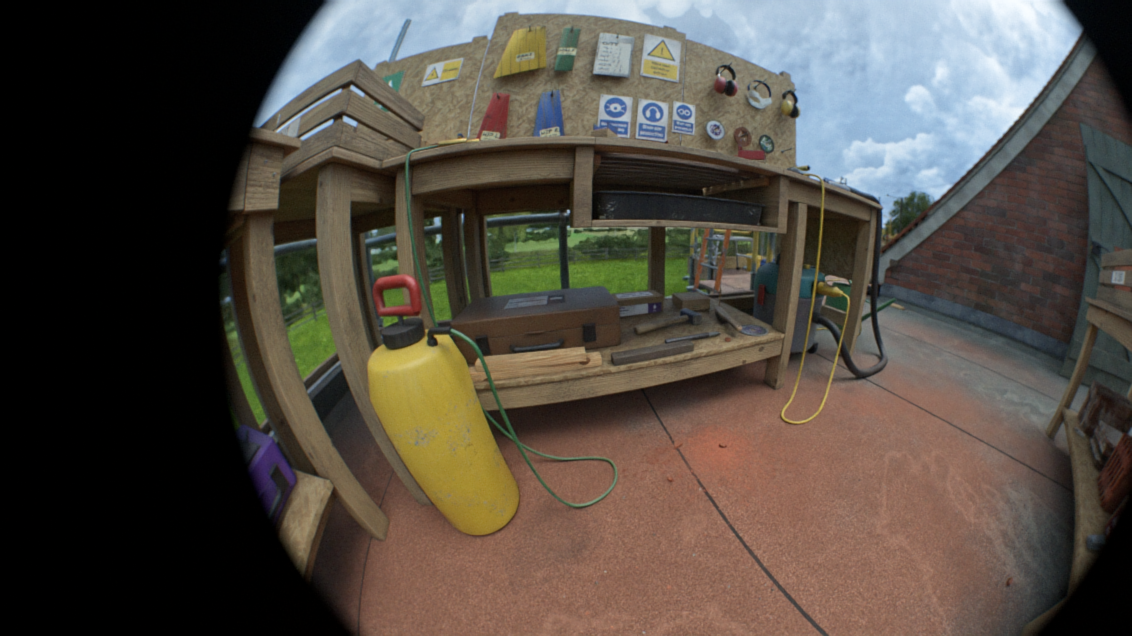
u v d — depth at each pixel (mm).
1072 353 537
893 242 2362
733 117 1233
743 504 525
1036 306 1004
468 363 586
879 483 521
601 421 801
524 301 765
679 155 602
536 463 582
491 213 869
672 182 981
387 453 261
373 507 175
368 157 214
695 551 405
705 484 588
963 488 392
